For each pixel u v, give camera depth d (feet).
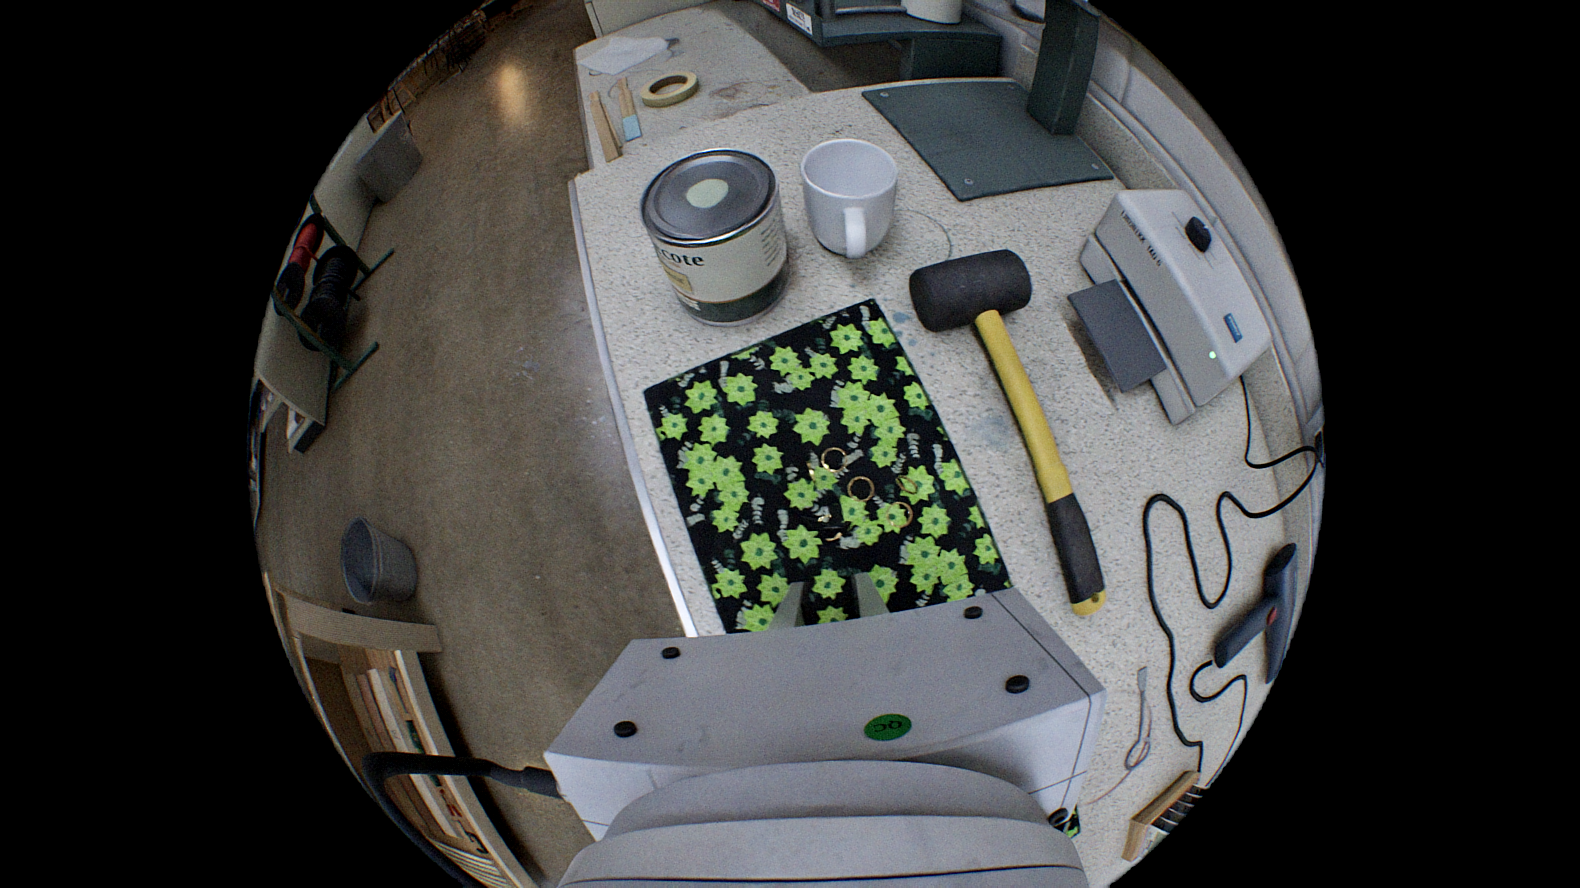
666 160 1.745
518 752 3.810
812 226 1.444
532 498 4.529
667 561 1.322
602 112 1.924
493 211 5.801
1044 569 1.234
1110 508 1.258
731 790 0.204
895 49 2.716
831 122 1.745
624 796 0.318
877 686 0.395
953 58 1.786
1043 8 1.174
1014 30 1.564
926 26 1.598
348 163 4.812
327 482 4.883
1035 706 0.304
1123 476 1.279
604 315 1.549
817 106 1.786
